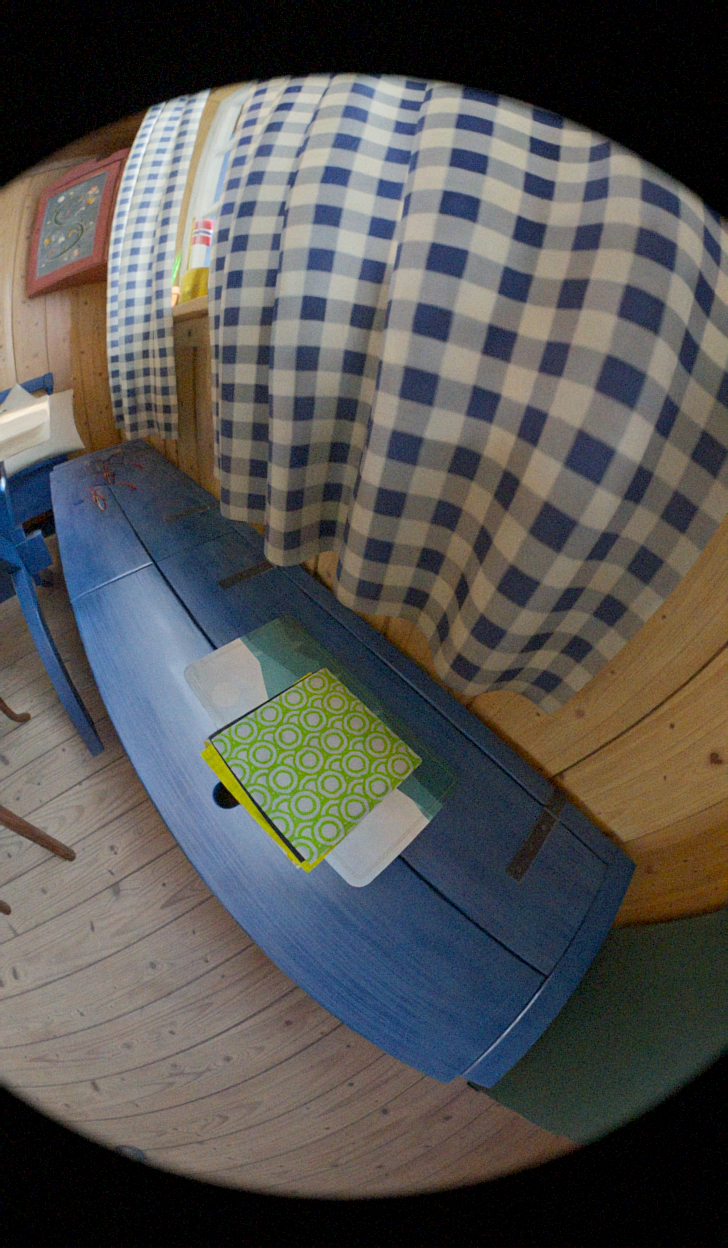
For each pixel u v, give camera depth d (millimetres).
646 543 156
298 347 203
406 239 103
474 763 401
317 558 607
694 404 86
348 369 240
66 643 908
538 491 159
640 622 184
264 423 326
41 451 872
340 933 252
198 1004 372
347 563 302
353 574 304
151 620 476
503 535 193
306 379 227
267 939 238
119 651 429
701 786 219
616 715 297
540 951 233
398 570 291
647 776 281
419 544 270
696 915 214
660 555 153
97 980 334
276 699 419
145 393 572
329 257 146
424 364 161
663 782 263
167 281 341
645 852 301
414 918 268
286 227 123
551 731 380
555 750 385
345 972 223
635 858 318
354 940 248
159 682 410
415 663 528
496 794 374
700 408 85
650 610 174
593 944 228
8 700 722
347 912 268
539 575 181
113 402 646
